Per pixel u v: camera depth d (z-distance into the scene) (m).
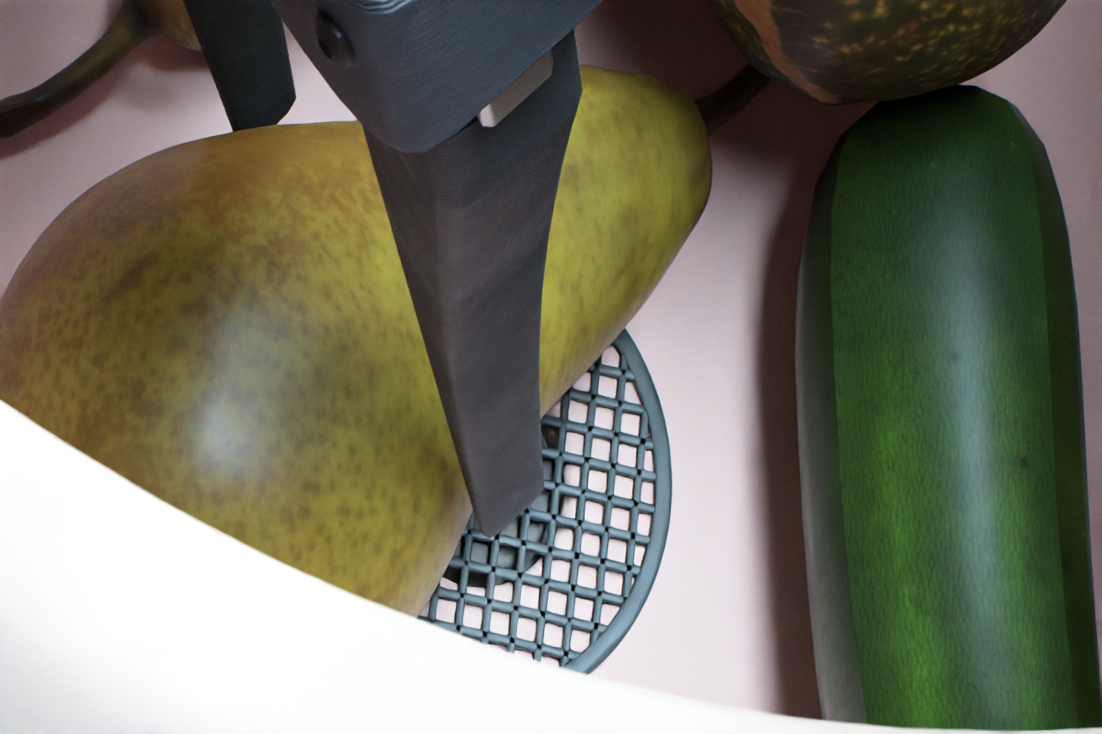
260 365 0.472
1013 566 0.505
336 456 0.476
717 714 0.229
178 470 0.470
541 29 0.368
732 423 0.559
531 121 0.388
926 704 0.500
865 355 0.520
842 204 0.529
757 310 0.566
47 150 0.563
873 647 0.508
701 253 0.568
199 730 0.225
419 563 0.491
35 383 0.477
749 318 0.565
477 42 0.363
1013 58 0.575
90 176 0.563
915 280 0.519
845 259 0.526
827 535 0.521
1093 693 0.507
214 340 0.471
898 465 0.512
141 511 0.229
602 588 0.548
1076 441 0.521
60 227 0.492
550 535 0.550
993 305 0.517
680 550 0.552
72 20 0.569
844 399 0.521
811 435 0.528
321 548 0.477
